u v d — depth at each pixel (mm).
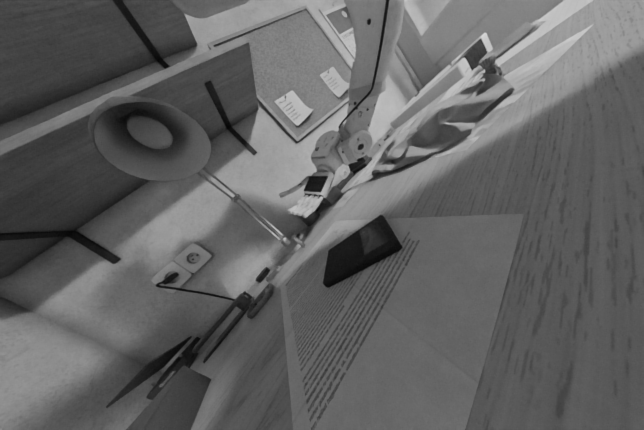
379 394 75
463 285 83
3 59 301
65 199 320
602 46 133
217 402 172
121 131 219
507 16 652
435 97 603
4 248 300
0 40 286
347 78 769
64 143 257
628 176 66
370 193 321
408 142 317
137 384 328
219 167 532
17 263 339
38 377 293
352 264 159
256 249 559
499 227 91
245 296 361
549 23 266
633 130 76
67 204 330
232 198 472
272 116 613
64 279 377
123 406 338
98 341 391
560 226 71
